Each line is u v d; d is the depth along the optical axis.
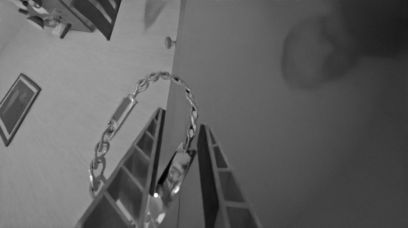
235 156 0.141
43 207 0.607
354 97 0.126
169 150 0.170
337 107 0.128
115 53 1.064
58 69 1.237
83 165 0.657
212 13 0.273
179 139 0.173
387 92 0.118
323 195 0.103
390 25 0.144
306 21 0.187
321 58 0.156
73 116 0.865
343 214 0.094
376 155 0.103
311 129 0.128
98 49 1.176
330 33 0.166
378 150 0.103
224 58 0.211
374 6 0.160
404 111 0.108
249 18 0.231
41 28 1.741
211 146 0.057
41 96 1.110
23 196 0.674
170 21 1.021
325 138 0.120
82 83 1.013
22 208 0.639
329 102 0.133
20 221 0.606
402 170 0.094
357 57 0.142
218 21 0.256
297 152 0.123
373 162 0.101
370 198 0.093
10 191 0.718
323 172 0.110
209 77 0.204
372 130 0.110
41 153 0.790
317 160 0.115
